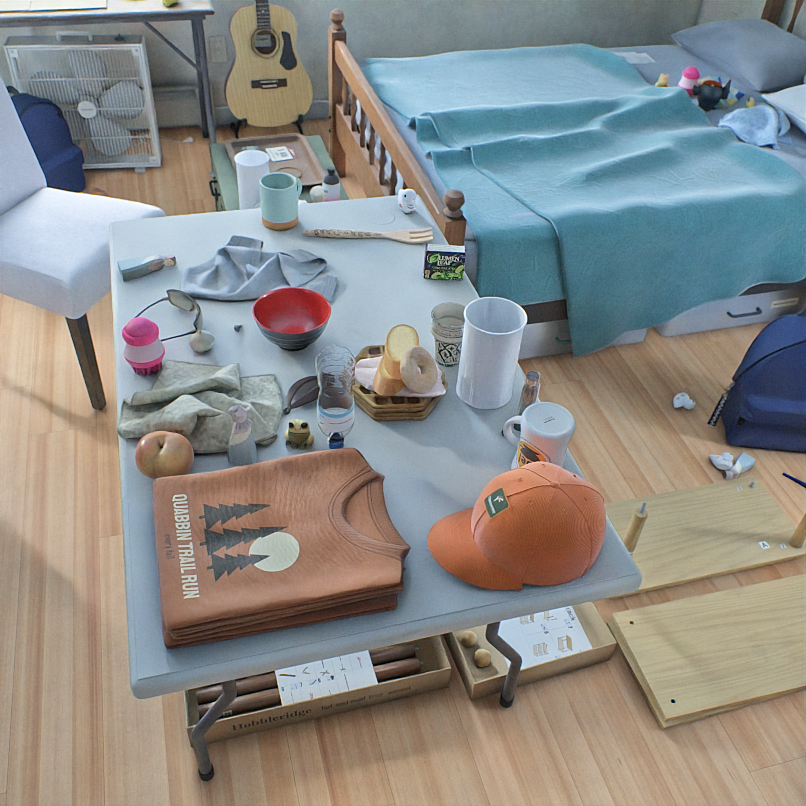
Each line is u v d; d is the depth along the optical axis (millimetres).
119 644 1971
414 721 1866
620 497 2389
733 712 1919
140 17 3000
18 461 2379
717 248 2649
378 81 3159
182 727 1830
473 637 1989
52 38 3318
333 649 1171
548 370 2791
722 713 1916
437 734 1847
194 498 1269
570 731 1867
